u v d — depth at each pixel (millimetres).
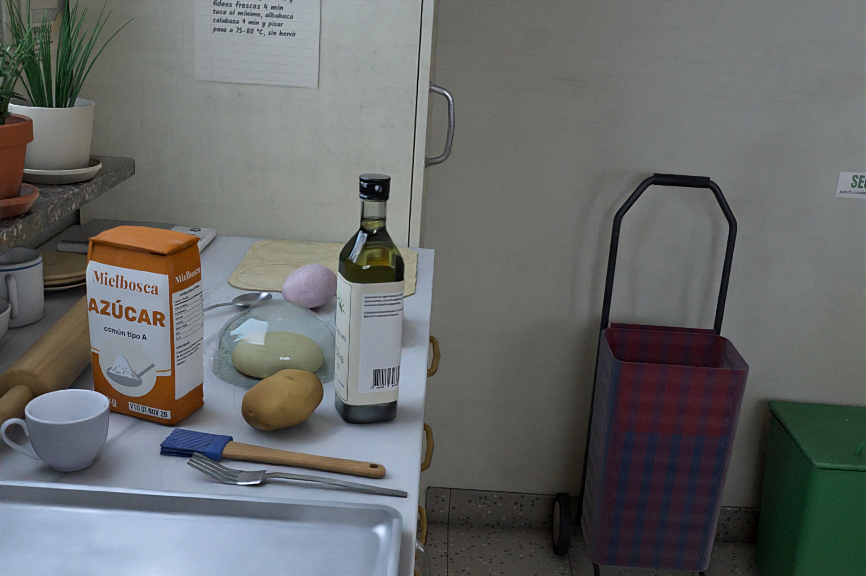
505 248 2239
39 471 836
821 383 2331
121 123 1566
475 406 2366
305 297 1256
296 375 939
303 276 1257
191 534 756
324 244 1584
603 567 2315
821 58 2094
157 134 1570
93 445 831
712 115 2136
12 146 1064
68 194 1209
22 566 702
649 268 2248
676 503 2074
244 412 918
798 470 2094
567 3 2068
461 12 2077
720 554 2402
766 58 2096
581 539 2426
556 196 2199
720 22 2074
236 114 1558
